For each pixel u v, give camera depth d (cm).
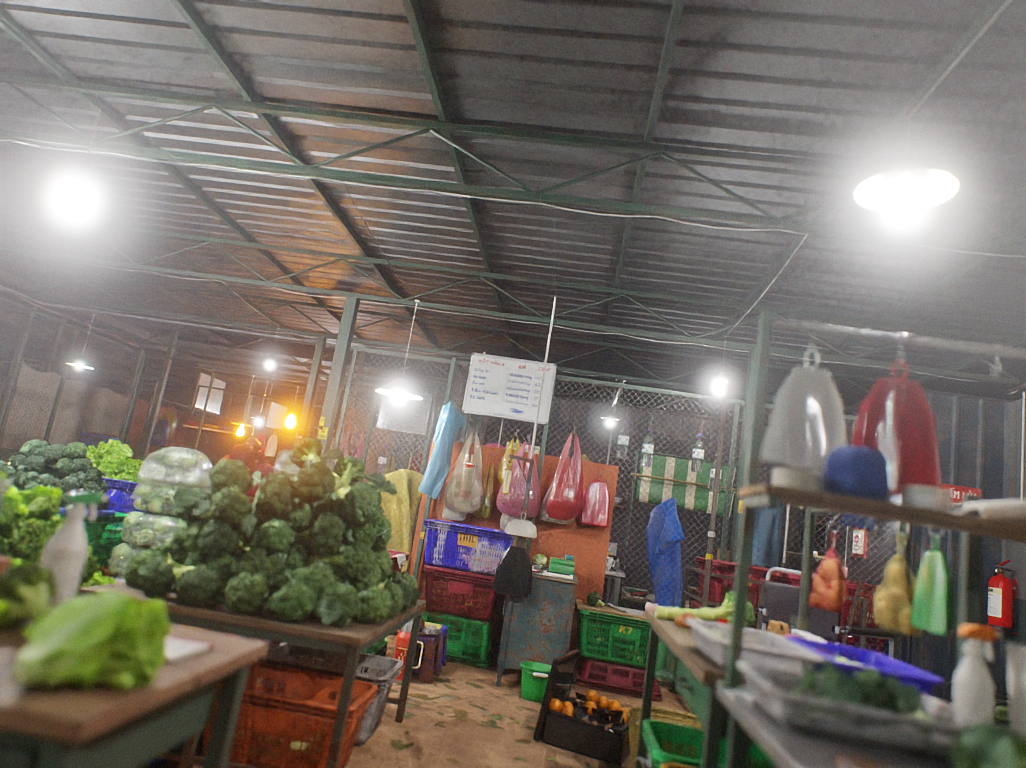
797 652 188.2
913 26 270.0
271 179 499.0
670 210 354.6
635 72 319.2
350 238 572.6
